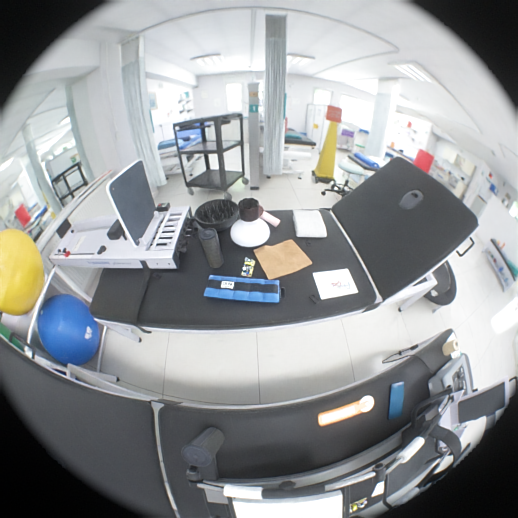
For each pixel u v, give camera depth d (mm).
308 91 3511
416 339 818
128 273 672
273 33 680
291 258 743
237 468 184
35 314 269
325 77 2900
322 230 819
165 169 2900
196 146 1833
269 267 713
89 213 1078
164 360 818
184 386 720
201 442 181
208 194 2199
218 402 674
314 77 3103
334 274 685
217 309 581
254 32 886
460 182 3318
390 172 744
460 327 730
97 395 194
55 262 546
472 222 306
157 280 655
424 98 1350
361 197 868
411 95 1636
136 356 798
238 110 4071
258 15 493
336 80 2935
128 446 131
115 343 824
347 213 913
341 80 2795
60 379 125
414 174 608
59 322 436
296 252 767
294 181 2496
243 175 2251
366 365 780
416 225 556
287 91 3560
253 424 308
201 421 302
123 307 548
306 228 825
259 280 628
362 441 210
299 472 164
